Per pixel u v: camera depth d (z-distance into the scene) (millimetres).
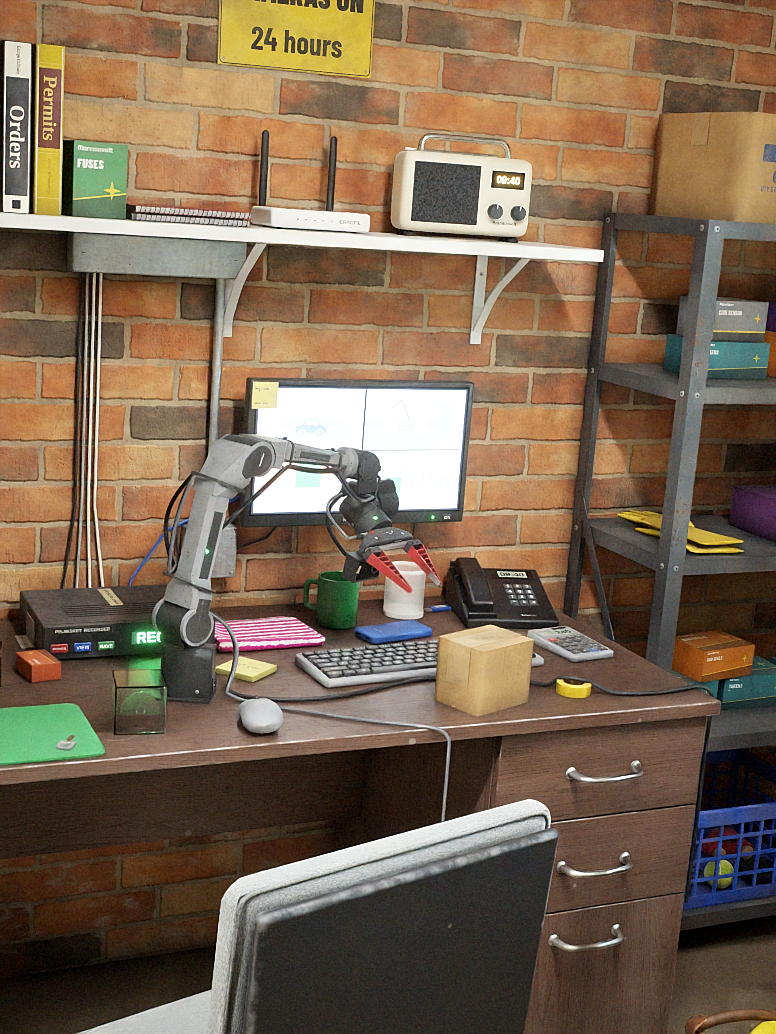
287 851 3037
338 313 2804
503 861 1562
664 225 2795
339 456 2471
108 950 2920
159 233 2364
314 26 2652
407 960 1514
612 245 3004
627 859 2501
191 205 2639
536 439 3052
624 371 2932
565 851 2463
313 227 2548
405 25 2726
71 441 2649
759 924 3285
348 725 2258
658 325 3110
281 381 2699
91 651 2474
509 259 2928
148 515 2742
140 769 2085
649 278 3074
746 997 2973
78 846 2661
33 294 2561
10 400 2588
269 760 2781
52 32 2474
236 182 2663
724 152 2753
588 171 2955
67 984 2836
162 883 2935
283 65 2645
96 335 2623
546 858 1608
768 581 3400
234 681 2420
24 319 2565
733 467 3281
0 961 2830
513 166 2716
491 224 2728
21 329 2567
